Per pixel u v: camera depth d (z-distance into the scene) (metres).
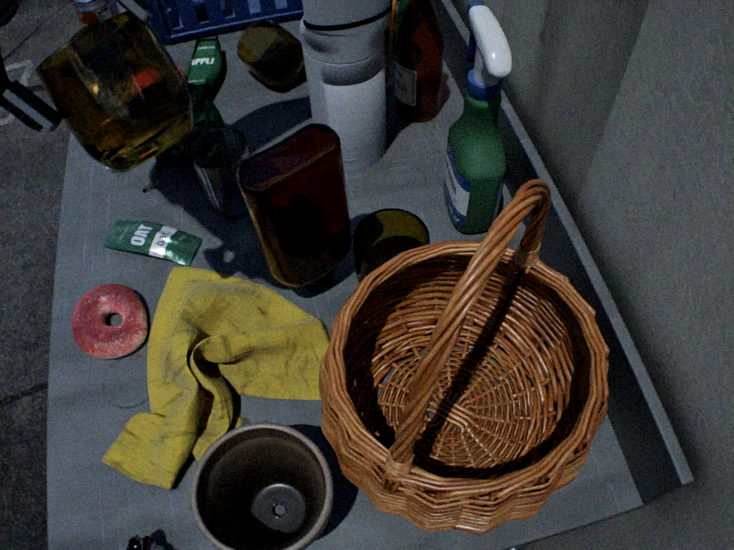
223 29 0.926
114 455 0.561
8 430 1.474
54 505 0.536
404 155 0.769
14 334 1.637
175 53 0.912
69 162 0.789
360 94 0.652
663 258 0.465
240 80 0.865
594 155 0.545
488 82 0.544
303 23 0.572
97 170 0.777
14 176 1.990
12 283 1.736
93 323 0.619
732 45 0.328
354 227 0.708
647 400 0.487
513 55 0.677
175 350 0.574
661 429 0.472
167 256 0.682
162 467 0.540
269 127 0.806
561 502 0.528
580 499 0.529
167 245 0.685
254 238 0.704
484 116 0.576
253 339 0.590
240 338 0.585
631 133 0.472
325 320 0.642
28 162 2.024
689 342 0.449
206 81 0.817
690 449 0.470
